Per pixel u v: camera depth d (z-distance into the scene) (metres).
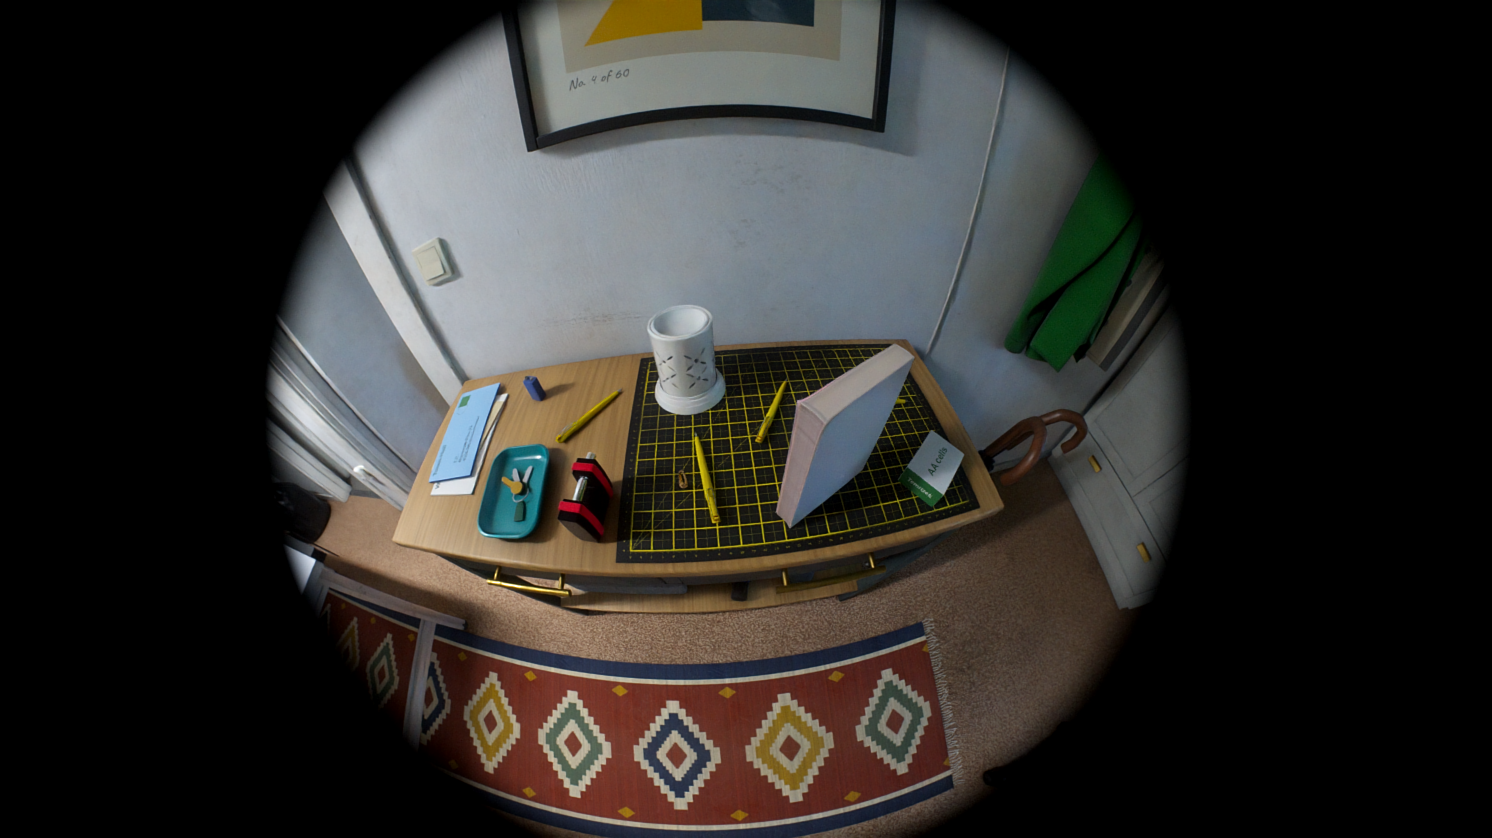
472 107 0.214
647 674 0.796
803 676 0.783
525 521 0.354
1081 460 0.966
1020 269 0.468
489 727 0.566
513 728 0.587
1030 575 0.865
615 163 0.337
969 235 0.428
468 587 0.931
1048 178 0.305
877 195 0.392
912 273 0.499
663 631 0.907
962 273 0.491
